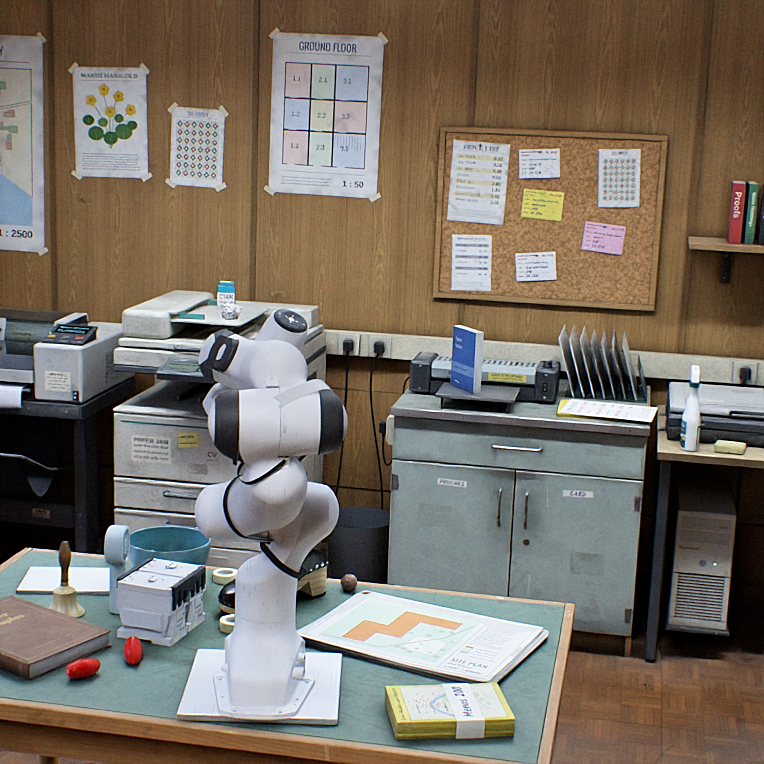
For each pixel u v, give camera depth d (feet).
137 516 15.548
